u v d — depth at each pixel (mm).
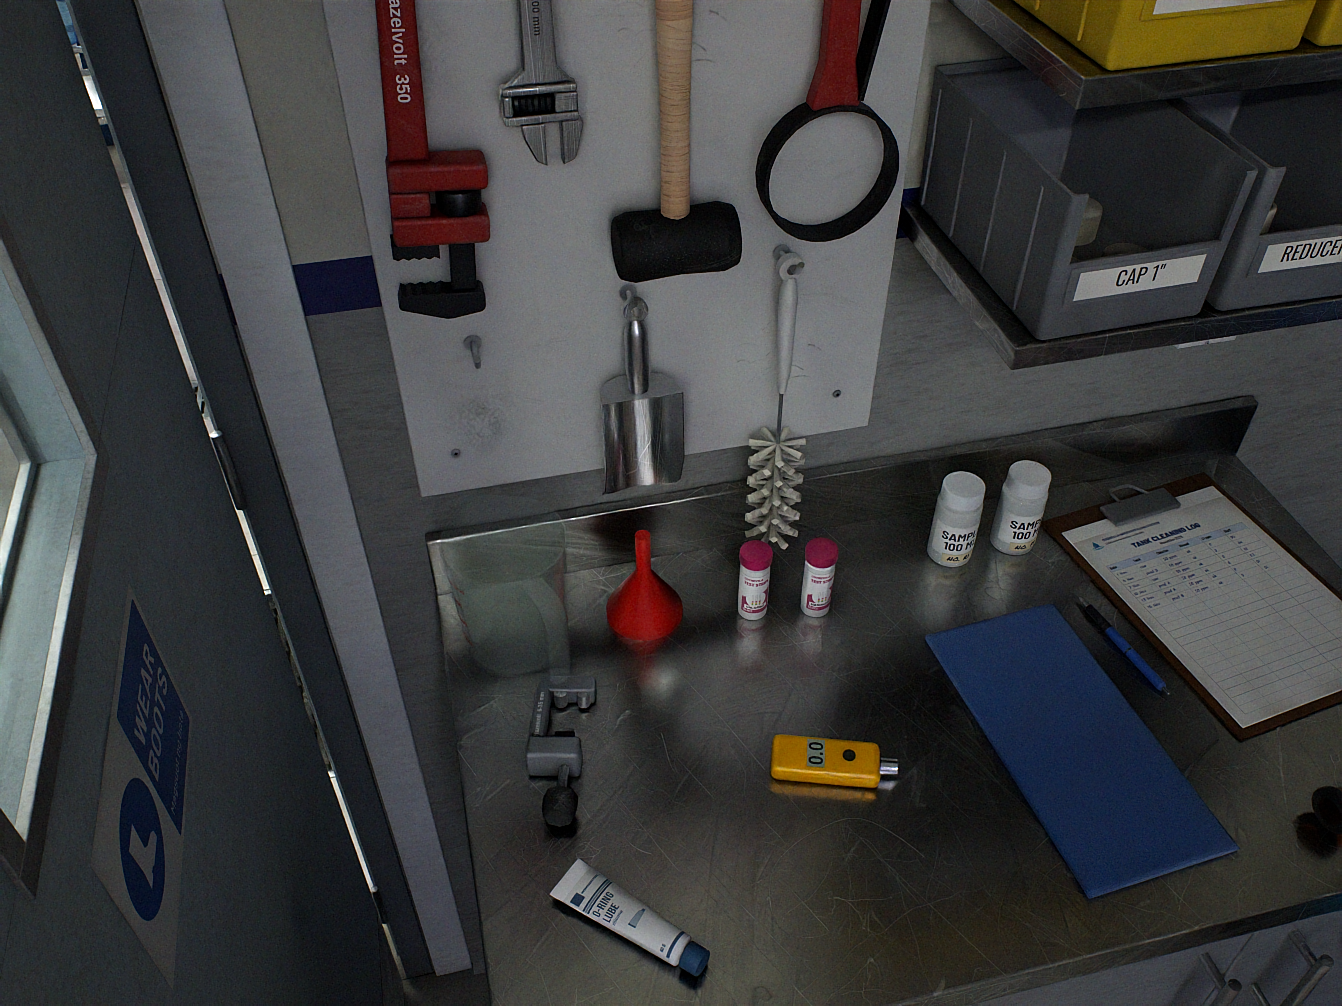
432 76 848
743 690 1131
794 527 1285
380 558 1194
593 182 936
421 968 1776
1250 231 865
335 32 812
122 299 816
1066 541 1277
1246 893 973
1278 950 1093
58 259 688
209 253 928
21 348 641
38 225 662
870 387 1158
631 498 1223
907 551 1271
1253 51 761
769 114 933
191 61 821
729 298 1044
